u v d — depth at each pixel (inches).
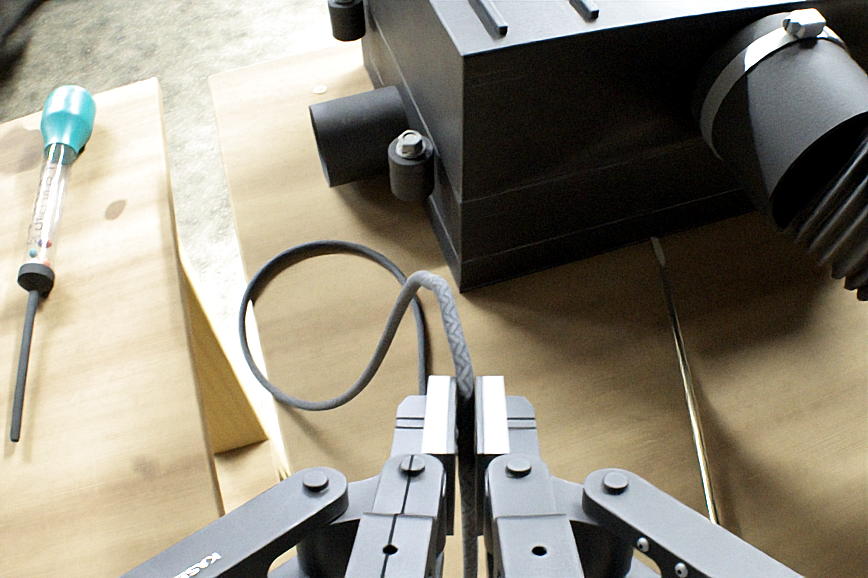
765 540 12.93
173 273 19.52
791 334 15.48
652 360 15.19
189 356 18.09
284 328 15.74
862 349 15.21
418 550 4.58
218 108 19.73
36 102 71.63
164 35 77.07
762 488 13.53
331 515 5.41
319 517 5.30
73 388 17.54
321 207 17.62
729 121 12.19
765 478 13.64
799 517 13.15
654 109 13.32
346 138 16.26
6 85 73.68
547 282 16.33
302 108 19.62
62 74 74.10
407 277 16.45
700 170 15.33
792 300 15.98
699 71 12.84
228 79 20.43
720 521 13.20
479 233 14.67
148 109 23.33
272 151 18.72
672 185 15.45
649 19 11.57
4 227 20.60
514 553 4.54
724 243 16.91
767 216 12.12
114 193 21.23
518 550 4.57
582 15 11.60
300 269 16.60
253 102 19.82
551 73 11.84
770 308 15.87
